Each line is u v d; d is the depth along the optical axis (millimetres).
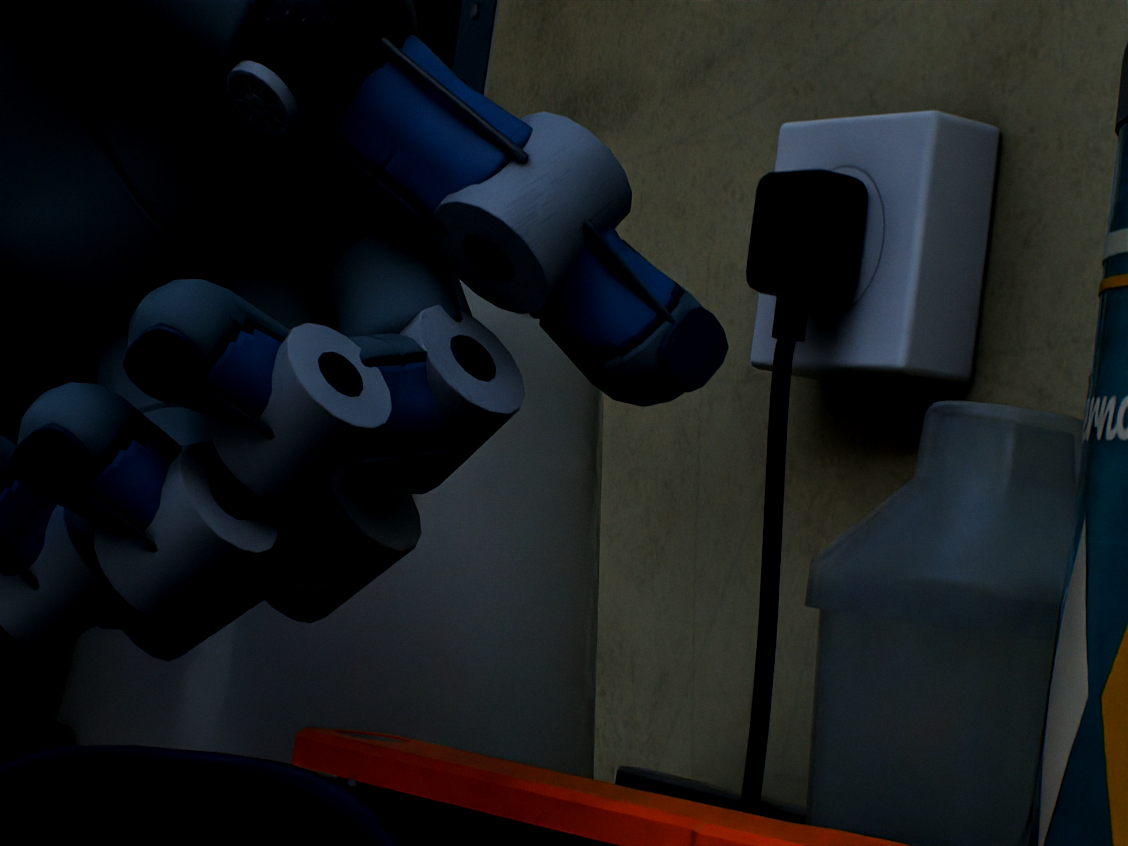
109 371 629
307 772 416
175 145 605
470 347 567
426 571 739
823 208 902
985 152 904
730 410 1017
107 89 610
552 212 558
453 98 561
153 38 575
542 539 761
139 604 540
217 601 589
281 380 525
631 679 1046
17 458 525
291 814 429
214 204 608
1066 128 883
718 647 1003
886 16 970
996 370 896
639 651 1045
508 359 575
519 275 563
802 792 950
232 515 537
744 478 1004
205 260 617
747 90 1036
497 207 555
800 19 1013
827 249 902
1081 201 872
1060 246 878
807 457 975
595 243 565
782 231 911
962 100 929
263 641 733
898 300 895
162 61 604
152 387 521
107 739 749
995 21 920
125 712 746
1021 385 885
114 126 611
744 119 1035
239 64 563
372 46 560
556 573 766
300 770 416
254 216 610
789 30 1018
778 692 970
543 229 556
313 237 618
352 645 732
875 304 905
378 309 571
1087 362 860
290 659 731
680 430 1042
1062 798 592
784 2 1023
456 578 742
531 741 755
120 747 417
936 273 895
